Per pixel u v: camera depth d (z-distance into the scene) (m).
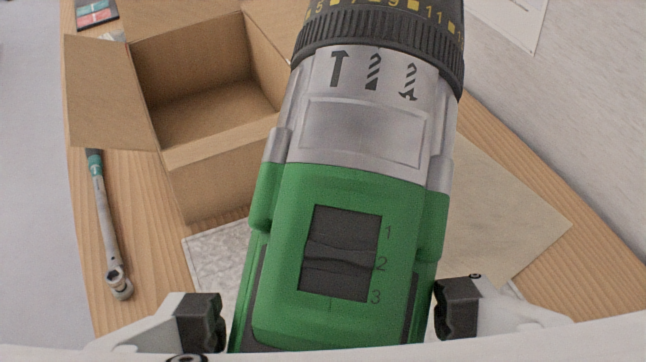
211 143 0.600
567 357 0.073
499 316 0.111
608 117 0.698
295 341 0.110
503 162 0.839
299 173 0.121
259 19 0.856
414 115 0.124
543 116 0.840
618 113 0.676
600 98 0.700
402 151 0.122
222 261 0.695
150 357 0.084
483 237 0.721
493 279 0.668
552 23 0.736
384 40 0.131
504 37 0.859
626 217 0.725
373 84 0.127
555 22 0.729
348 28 0.133
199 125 0.905
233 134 0.618
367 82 0.128
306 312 0.112
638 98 0.629
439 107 0.137
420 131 0.125
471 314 0.119
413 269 0.123
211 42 0.916
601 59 0.670
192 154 0.567
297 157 0.123
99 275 0.679
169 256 0.705
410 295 0.121
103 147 0.577
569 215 0.753
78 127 0.581
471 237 0.720
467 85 1.021
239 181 0.731
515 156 0.849
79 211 0.764
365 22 0.132
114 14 1.239
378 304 0.112
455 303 0.118
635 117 0.646
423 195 0.121
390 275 0.114
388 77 0.128
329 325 0.109
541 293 0.655
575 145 0.789
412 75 0.130
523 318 0.104
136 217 0.756
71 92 0.632
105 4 1.290
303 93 0.139
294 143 0.125
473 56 0.965
